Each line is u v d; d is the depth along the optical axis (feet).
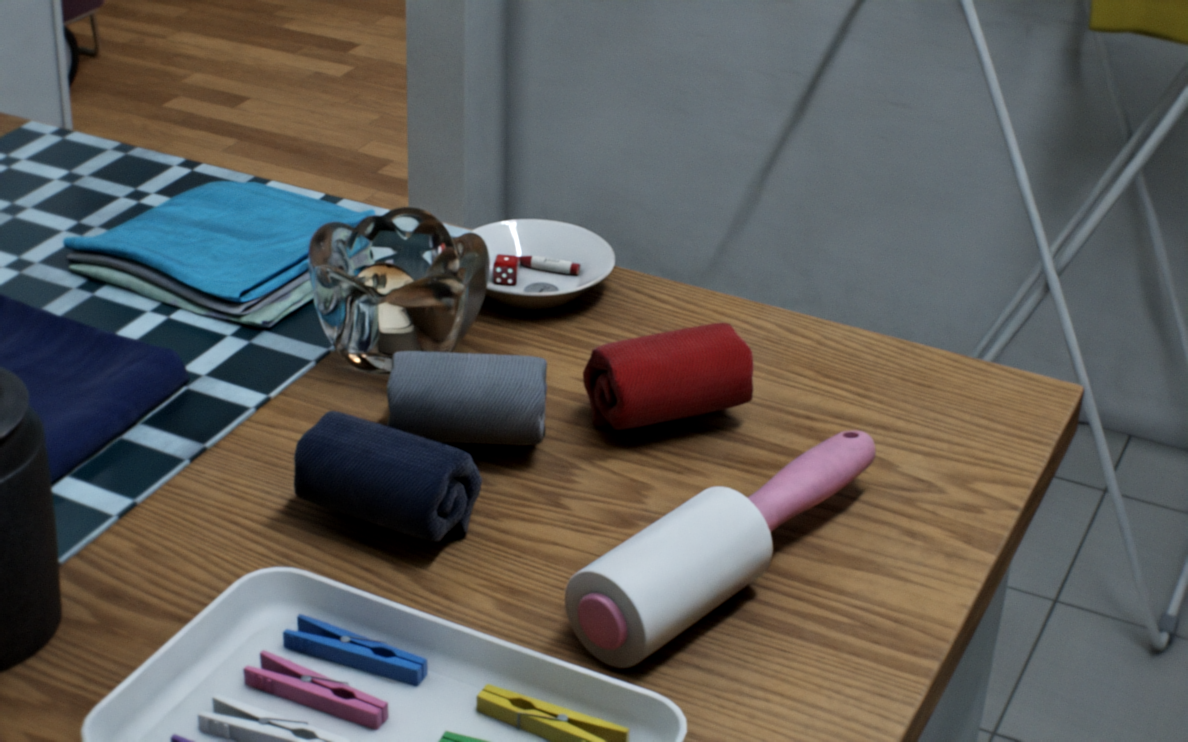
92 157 4.554
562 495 3.334
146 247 4.005
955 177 9.055
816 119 9.267
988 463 3.468
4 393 2.776
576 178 10.079
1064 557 8.276
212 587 3.058
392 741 2.725
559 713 2.745
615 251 10.170
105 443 3.393
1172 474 8.904
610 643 2.874
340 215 4.201
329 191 11.430
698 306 3.978
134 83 12.934
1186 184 8.519
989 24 8.631
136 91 12.803
